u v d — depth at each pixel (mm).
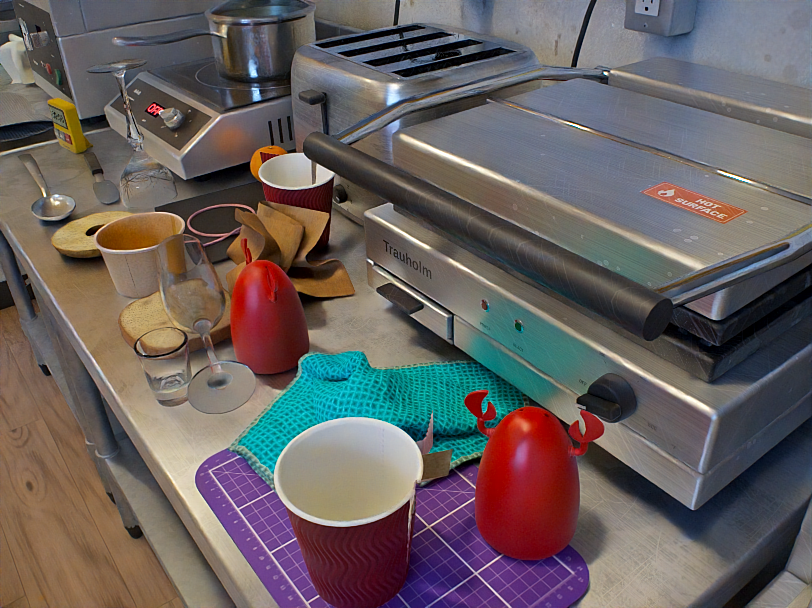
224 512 533
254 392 655
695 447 477
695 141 621
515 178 570
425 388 613
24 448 1902
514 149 622
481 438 589
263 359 663
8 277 1977
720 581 473
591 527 513
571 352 545
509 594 466
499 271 615
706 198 525
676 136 632
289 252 790
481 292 611
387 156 836
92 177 1109
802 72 820
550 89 762
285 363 671
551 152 613
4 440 1931
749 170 564
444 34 999
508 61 861
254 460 556
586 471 559
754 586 1149
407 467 460
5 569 1576
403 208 540
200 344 711
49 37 1268
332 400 568
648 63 799
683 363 490
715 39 890
